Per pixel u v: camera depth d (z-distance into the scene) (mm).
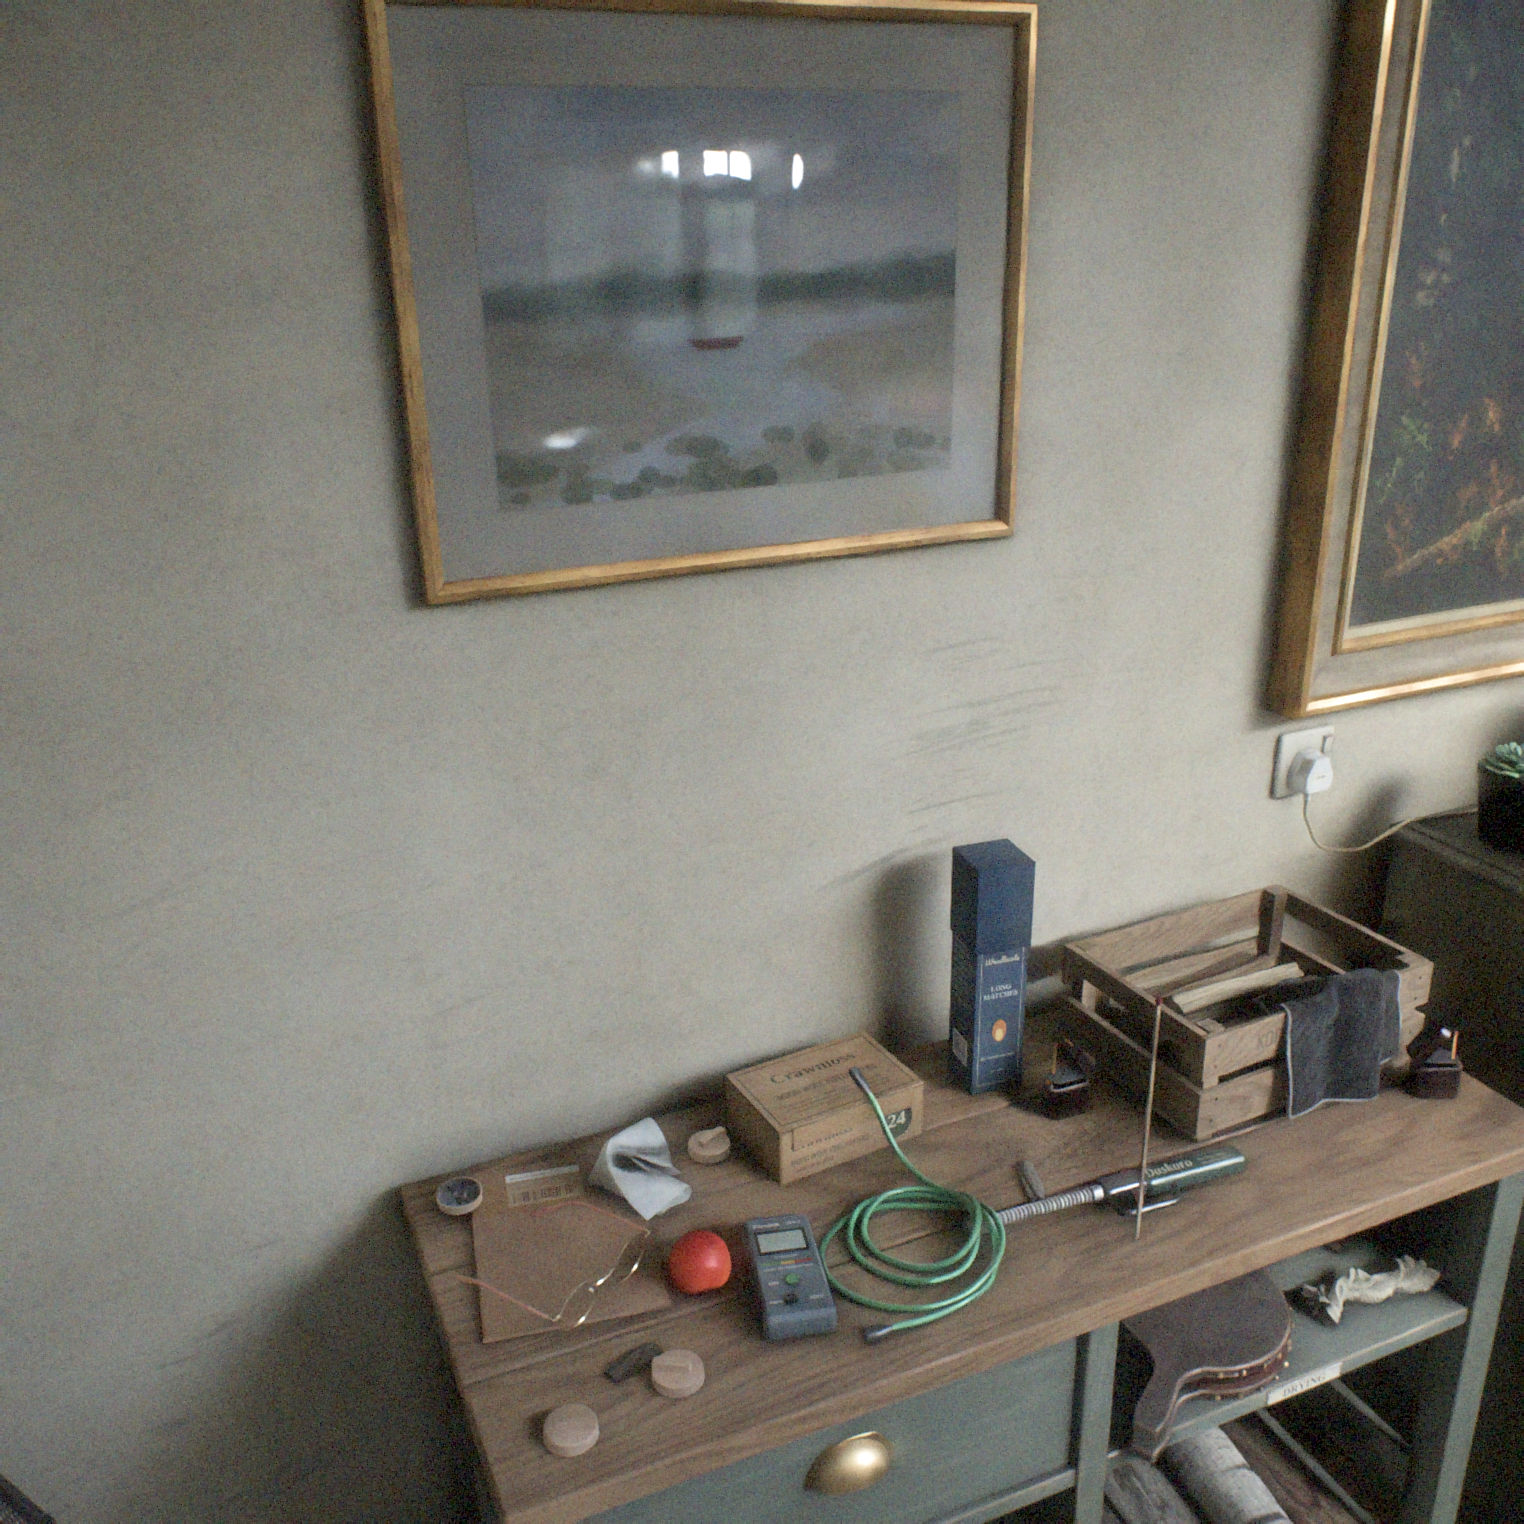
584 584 1312
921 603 1491
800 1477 1225
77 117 1057
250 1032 1346
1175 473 1569
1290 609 1671
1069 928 1727
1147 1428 1361
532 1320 1253
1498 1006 1712
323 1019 1371
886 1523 1290
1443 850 1741
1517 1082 1704
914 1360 1207
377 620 1268
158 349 1128
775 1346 1225
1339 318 1534
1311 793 1782
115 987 1280
